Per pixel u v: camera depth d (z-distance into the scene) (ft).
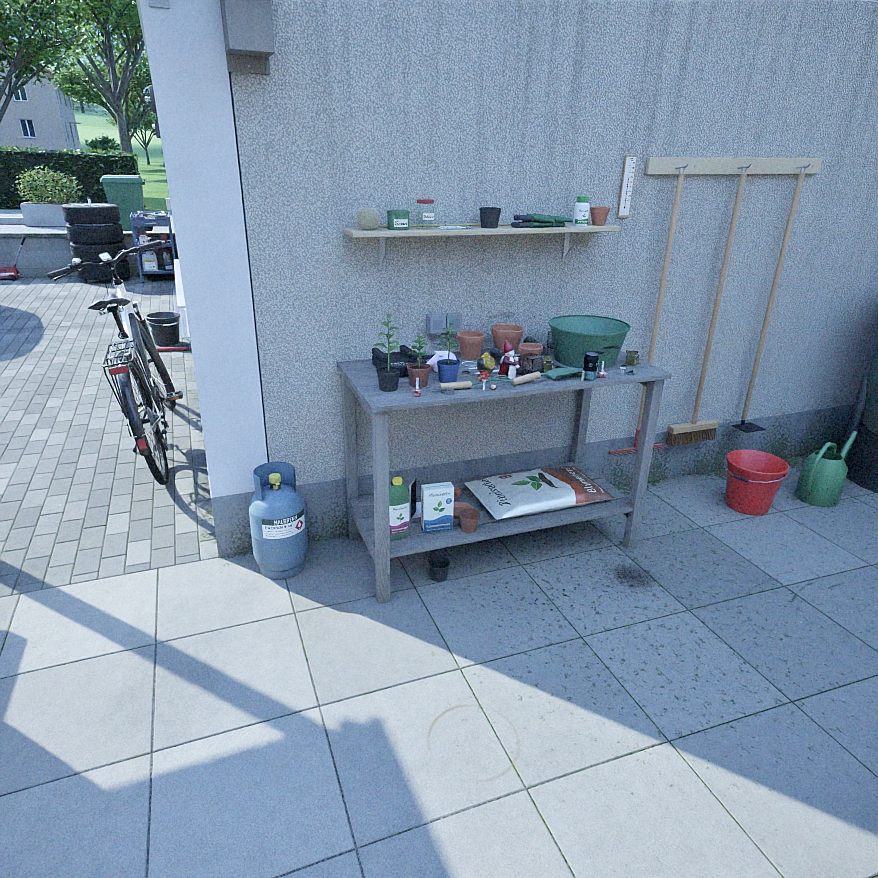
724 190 10.335
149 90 17.132
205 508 10.907
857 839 5.923
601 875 5.541
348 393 9.154
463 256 9.202
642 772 6.445
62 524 10.373
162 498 11.189
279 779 6.281
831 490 11.283
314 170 8.093
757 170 10.326
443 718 6.977
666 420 11.752
